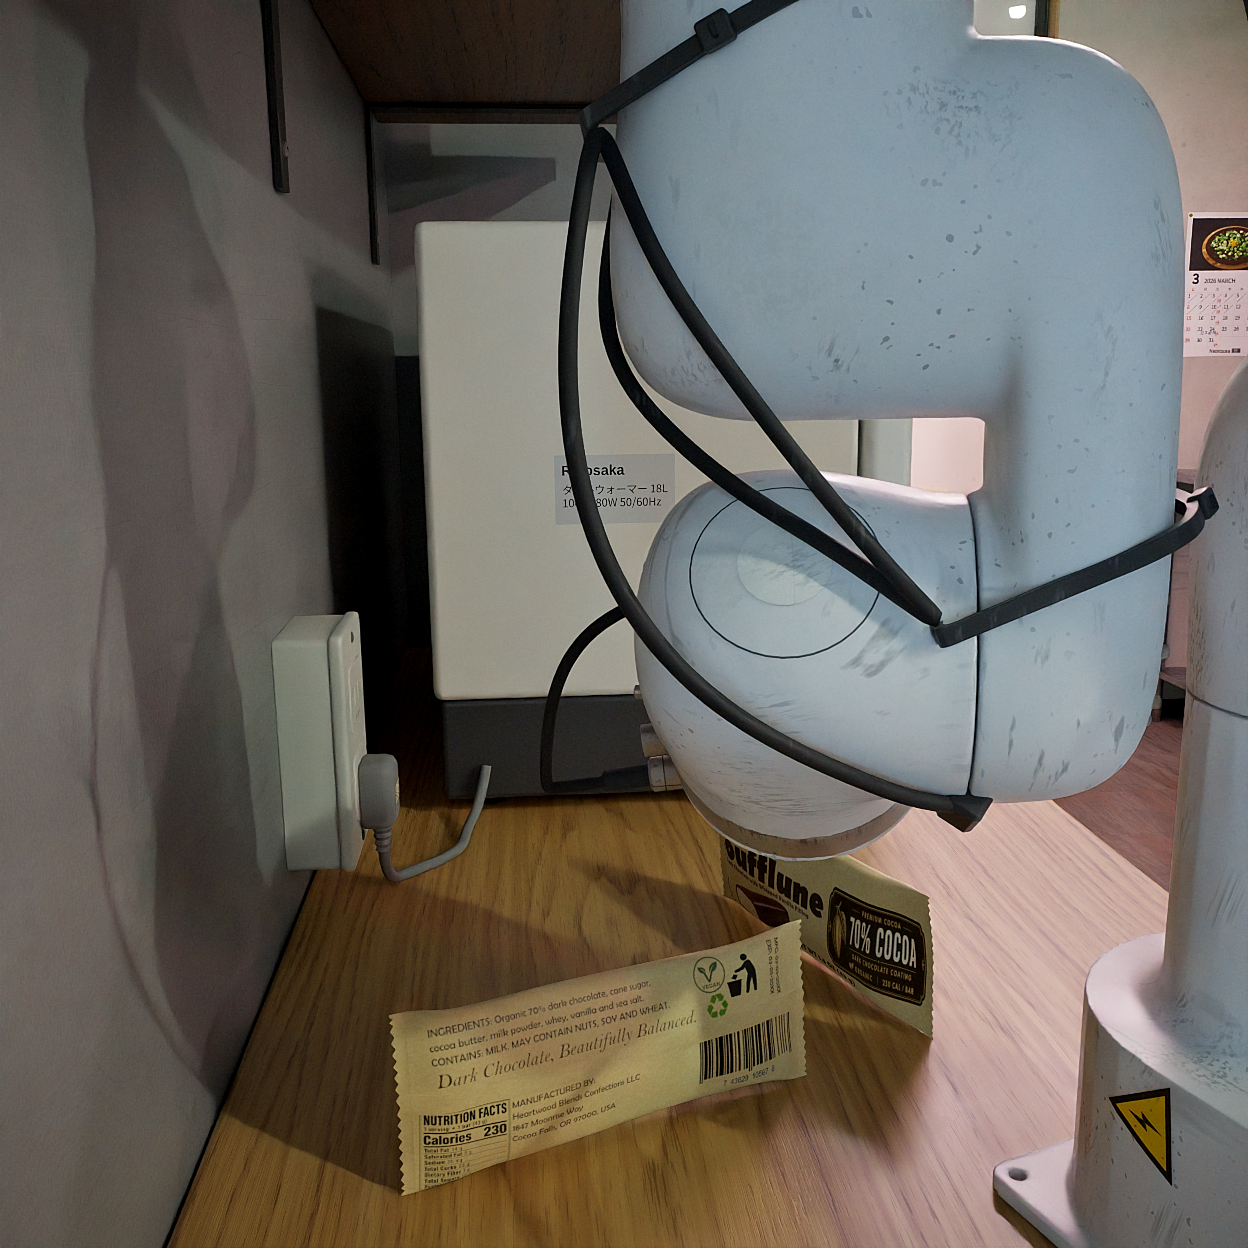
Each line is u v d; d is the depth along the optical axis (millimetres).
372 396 1032
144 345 400
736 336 266
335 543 801
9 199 295
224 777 489
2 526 286
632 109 270
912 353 261
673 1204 405
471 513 715
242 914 513
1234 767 335
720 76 251
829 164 248
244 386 546
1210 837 346
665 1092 444
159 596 408
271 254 616
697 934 598
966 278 249
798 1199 406
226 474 507
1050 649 263
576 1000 424
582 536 723
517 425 707
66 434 328
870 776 274
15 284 297
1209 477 340
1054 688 265
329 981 556
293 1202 408
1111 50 3574
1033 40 258
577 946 587
